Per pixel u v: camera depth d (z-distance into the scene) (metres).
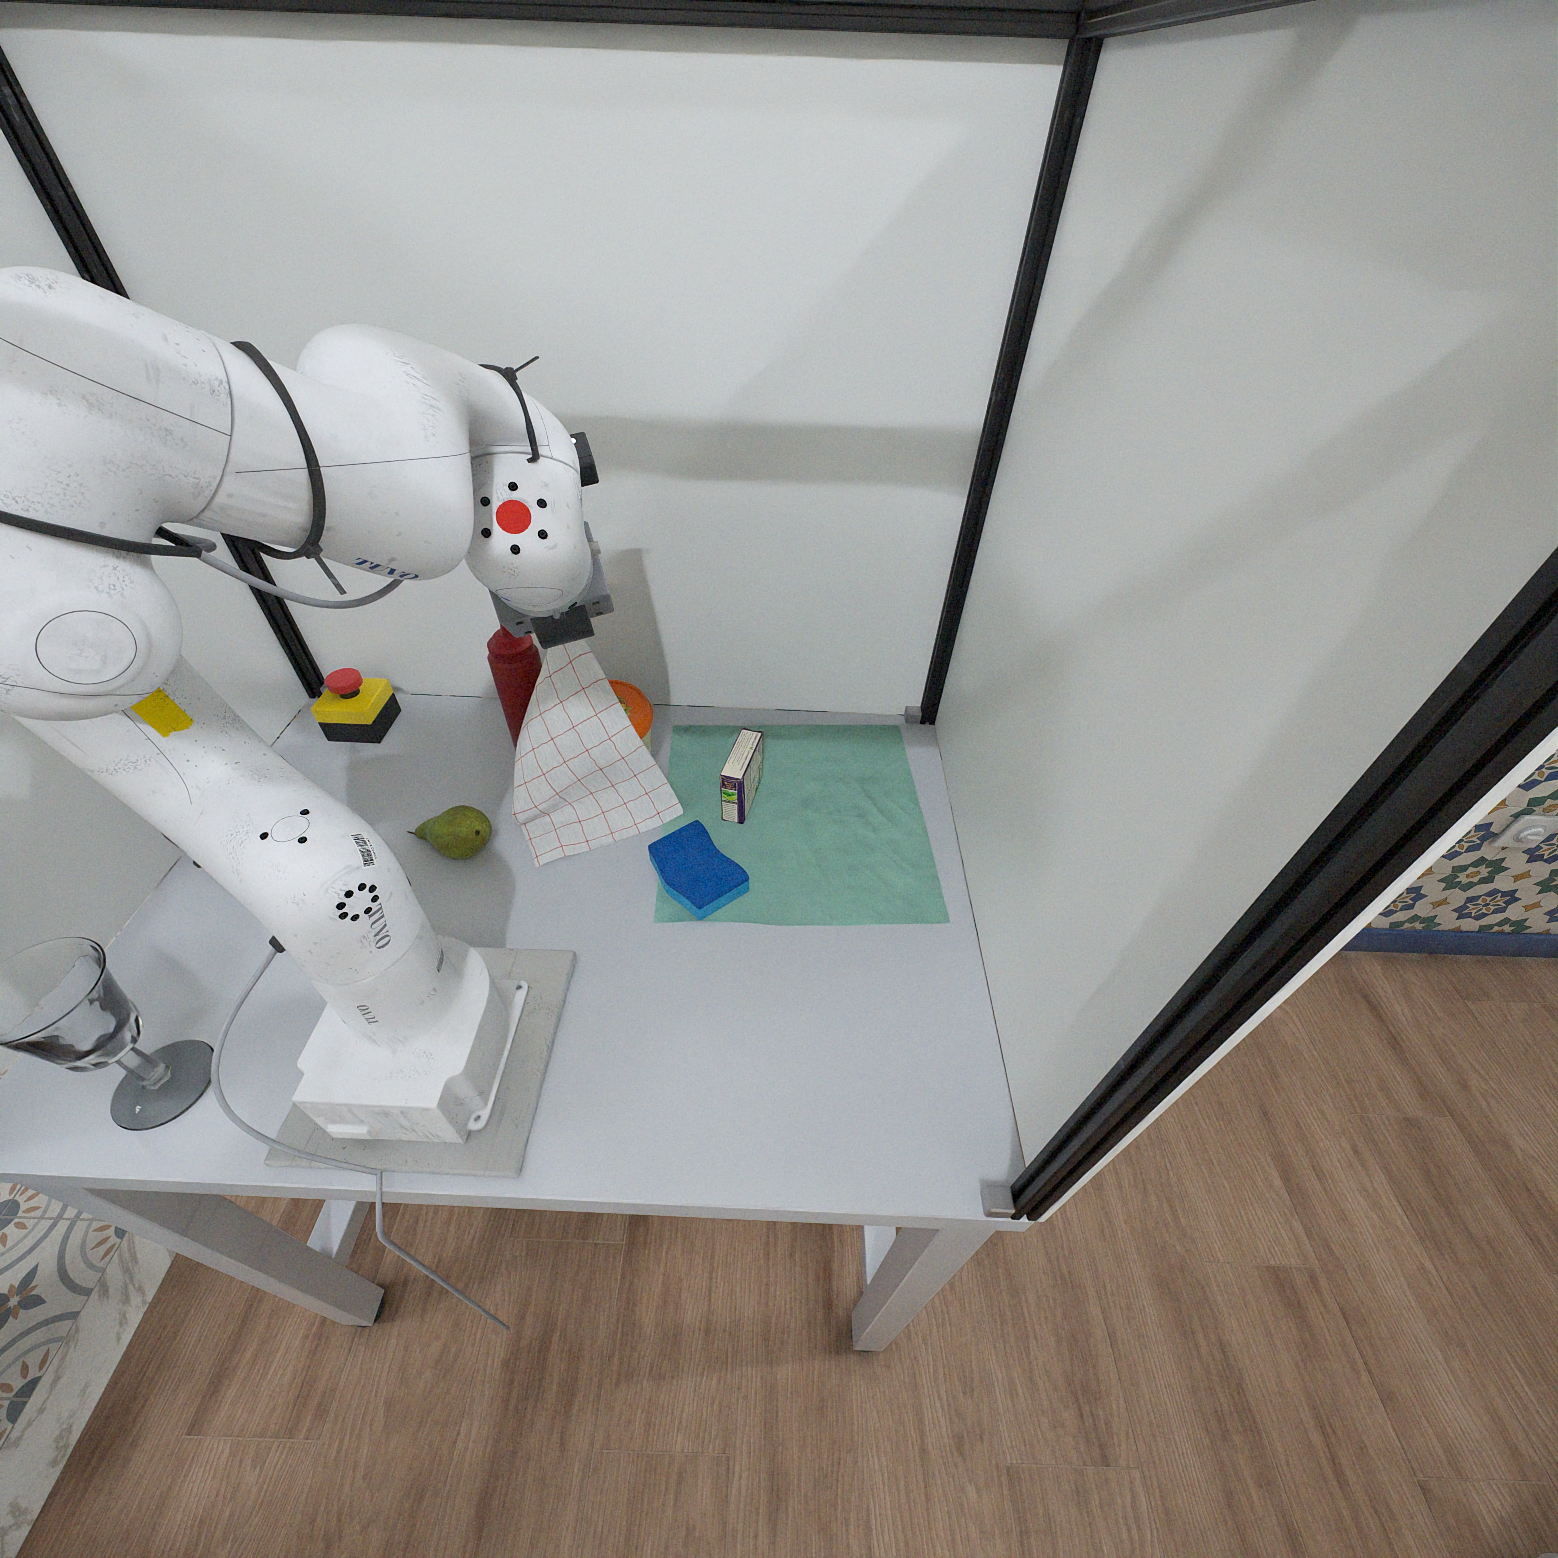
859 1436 1.020
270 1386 1.043
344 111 0.559
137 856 0.707
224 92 0.554
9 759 0.585
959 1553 0.941
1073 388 0.531
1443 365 0.230
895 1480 0.989
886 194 0.582
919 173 0.573
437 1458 0.993
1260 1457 1.015
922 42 0.521
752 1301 1.131
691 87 0.542
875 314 0.641
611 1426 1.021
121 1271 1.138
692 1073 0.606
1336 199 0.279
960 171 0.571
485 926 0.706
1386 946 1.614
